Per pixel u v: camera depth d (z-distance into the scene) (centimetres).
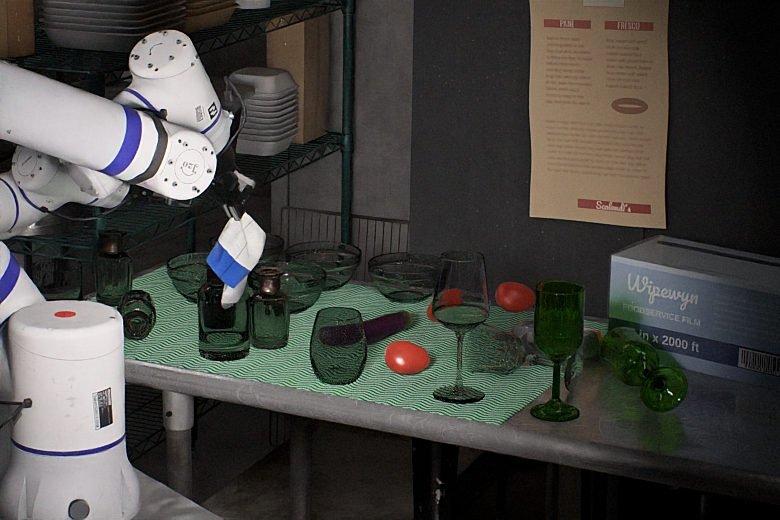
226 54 988.9
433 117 372.1
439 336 344.3
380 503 452.1
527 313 358.0
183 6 422.4
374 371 326.0
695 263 330.3
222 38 987.7
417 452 391.5
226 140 307.8
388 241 525.2
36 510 276.9
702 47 346.2
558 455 298.3
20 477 279.2
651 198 354.6
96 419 276.5
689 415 308.9
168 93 295.9
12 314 279.6
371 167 522.0
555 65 358.5
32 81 267.9
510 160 367.1
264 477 465.8
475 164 370.5
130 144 277.2
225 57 989.6
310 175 529.3
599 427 303.2
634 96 352.7
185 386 325.0
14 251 402.6
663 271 329.0
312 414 315.8
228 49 987.9
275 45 484.3
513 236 370.4
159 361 328.9
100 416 276.9
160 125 281.2
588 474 478.7
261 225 768.8
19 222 351.2
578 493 493.3
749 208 349.1
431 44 368.8
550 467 447.9
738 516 503.6
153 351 333.8
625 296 334.3
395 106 515.3
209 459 534.6
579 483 492.5
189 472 333.5
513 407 310.7
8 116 265.5
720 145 348.8
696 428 303.5
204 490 513.8
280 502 451.6
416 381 321.6
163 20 413.1
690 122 350.2
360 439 490.5
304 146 486.7
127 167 278.9
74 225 409.6
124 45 405.9
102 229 393.2
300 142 488.0
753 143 346.1
